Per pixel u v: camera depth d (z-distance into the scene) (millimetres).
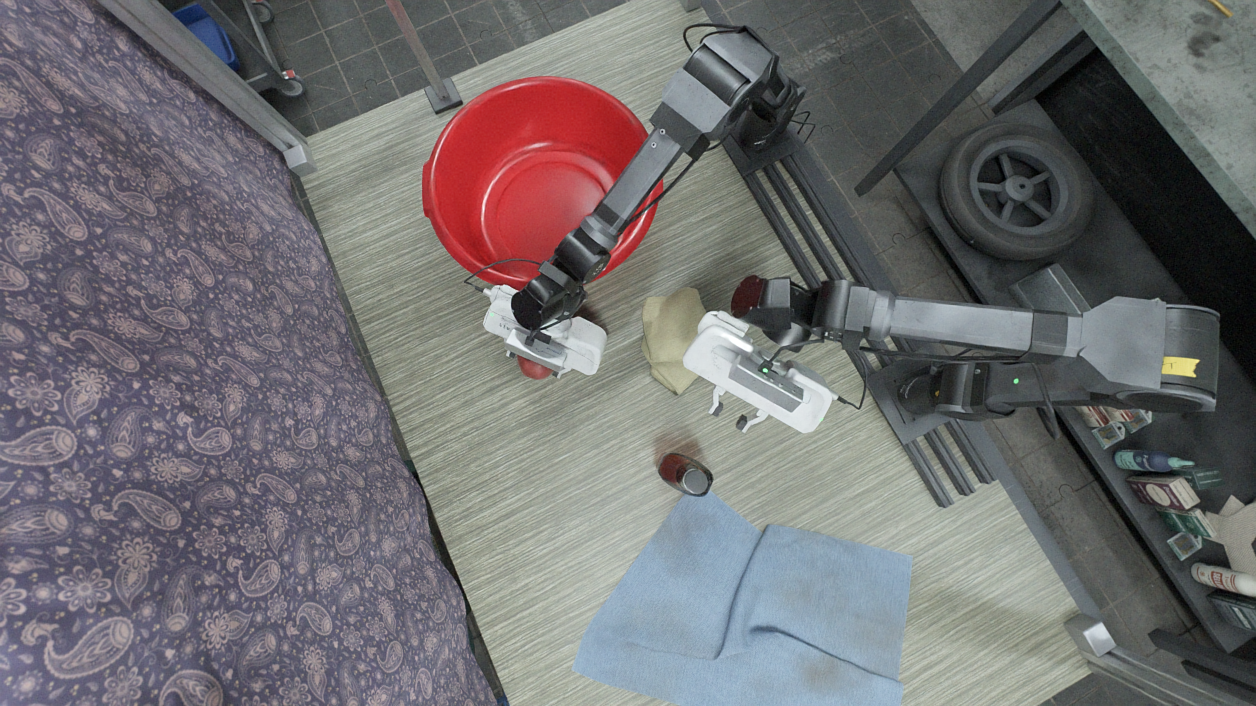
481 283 897
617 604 788
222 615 397
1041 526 813
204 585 389
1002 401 621
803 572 795
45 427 337
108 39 607
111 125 530
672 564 800
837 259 904
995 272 1532
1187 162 1400
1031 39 1909
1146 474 1380
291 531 502
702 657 762
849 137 1827
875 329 508
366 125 963
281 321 693
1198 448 1423
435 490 825
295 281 769
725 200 928
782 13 1936
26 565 292
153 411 419
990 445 840
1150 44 909
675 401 853
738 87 551
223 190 681
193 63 713
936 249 1738
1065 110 1622
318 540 535
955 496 820
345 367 800
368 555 621
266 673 416
